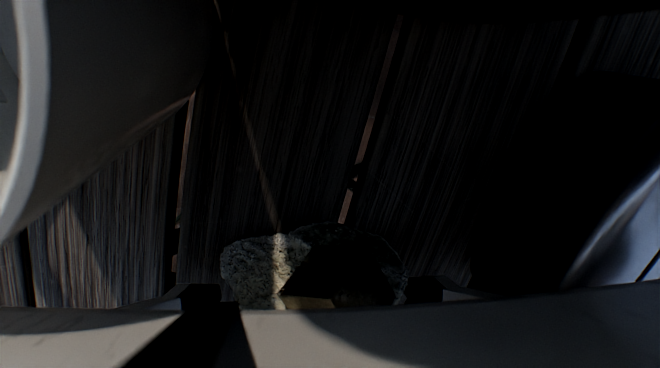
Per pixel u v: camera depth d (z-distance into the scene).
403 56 0.113
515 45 0.112
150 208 0.126
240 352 0.057
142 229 0.129
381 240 0.131
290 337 0.063
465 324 0.065
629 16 0.110
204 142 0.119
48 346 0.056
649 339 0.054
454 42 0.111
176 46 0.073
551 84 0.118
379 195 0.129
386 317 0.070
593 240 0.090
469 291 0.107
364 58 0.112
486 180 0.129
